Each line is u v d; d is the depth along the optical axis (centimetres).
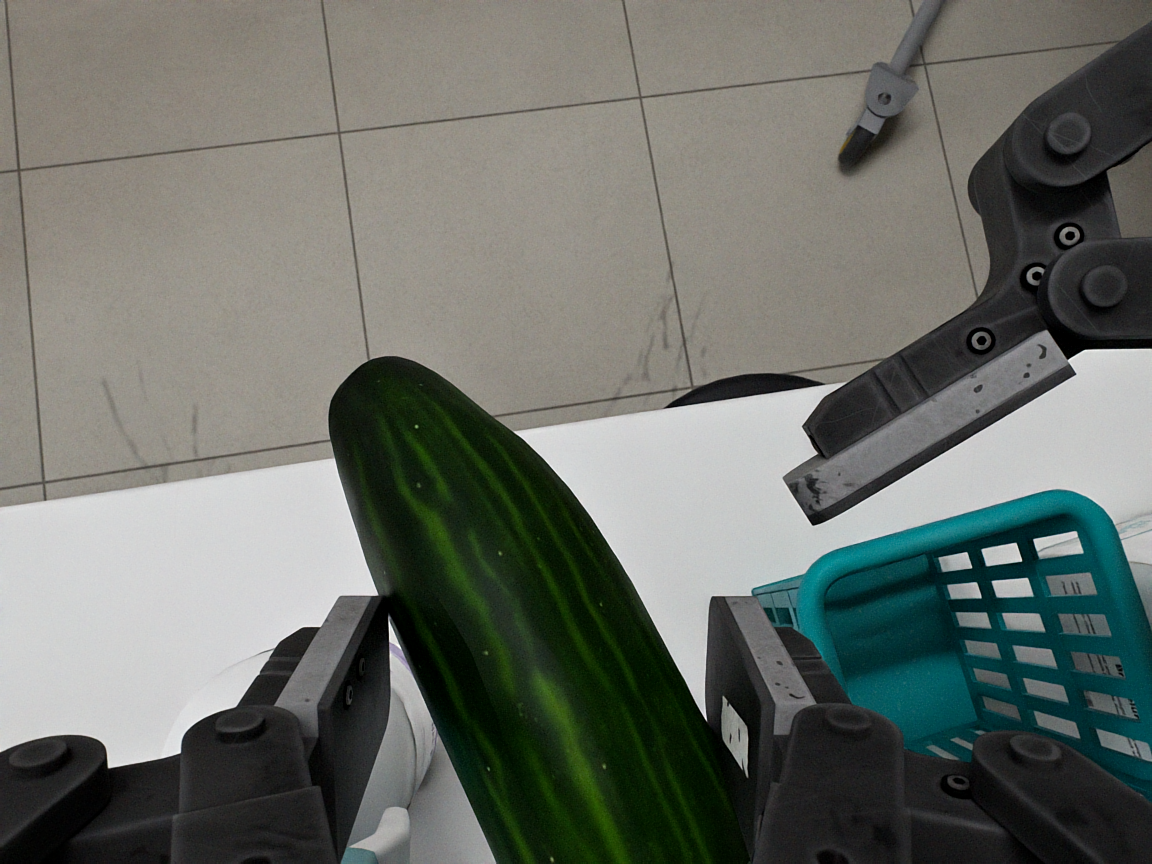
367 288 115.7
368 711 12.9
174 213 115.5
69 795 8.8
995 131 124.9
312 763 10.5
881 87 114.9
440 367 114.9
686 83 122.9
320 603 38.1
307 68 119.5
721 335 118.0
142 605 37.6
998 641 35.9
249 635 37.7
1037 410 41.5
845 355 118.7
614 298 117.8
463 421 14.9
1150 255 11.1
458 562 13.2
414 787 29.3
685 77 123.0
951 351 12.0
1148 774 29.4
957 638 38.9
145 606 37.6
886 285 120.6
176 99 117.7
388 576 13.9
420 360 114.8
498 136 119.9
